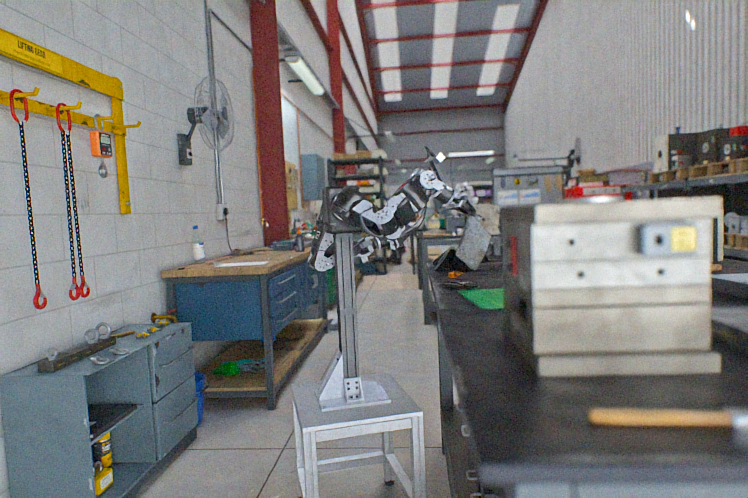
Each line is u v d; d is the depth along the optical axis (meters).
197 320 3.076
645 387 0.667
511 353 0.850
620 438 0.527
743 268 1.709
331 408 1.758
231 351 3.896
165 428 2.337
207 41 3.923
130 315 2.715
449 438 2.065
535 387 0.686
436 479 2.173
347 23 13.814
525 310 0.908
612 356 0.719
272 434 2.702
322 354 4.206
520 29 18.027
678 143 7.642
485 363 0.802
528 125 19.508
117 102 2.622
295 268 3.669
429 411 2.911
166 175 3.178
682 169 7.206
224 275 2.999
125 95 2.753
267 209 5.163
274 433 2.713
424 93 22.718
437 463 2.310
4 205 1.906
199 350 3.554
